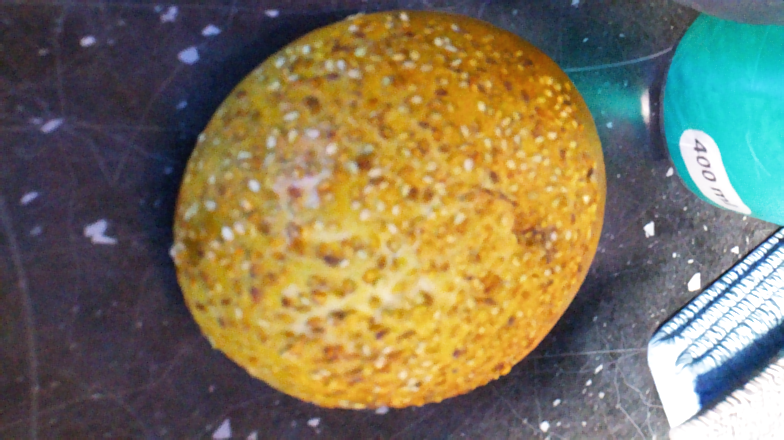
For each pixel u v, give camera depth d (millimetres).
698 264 222
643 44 203
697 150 198
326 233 126
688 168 204
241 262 126
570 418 199
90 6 133
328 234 126
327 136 128
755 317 208
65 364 135
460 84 139
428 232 133
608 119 198
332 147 127
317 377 133
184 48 141
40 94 130
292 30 151
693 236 220
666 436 220
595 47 194
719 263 227
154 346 143
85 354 137
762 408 185
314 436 161
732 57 190
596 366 203
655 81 207
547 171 147
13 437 132
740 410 180
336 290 127
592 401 203
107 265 137
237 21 146
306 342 129
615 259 204
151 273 141
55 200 132
